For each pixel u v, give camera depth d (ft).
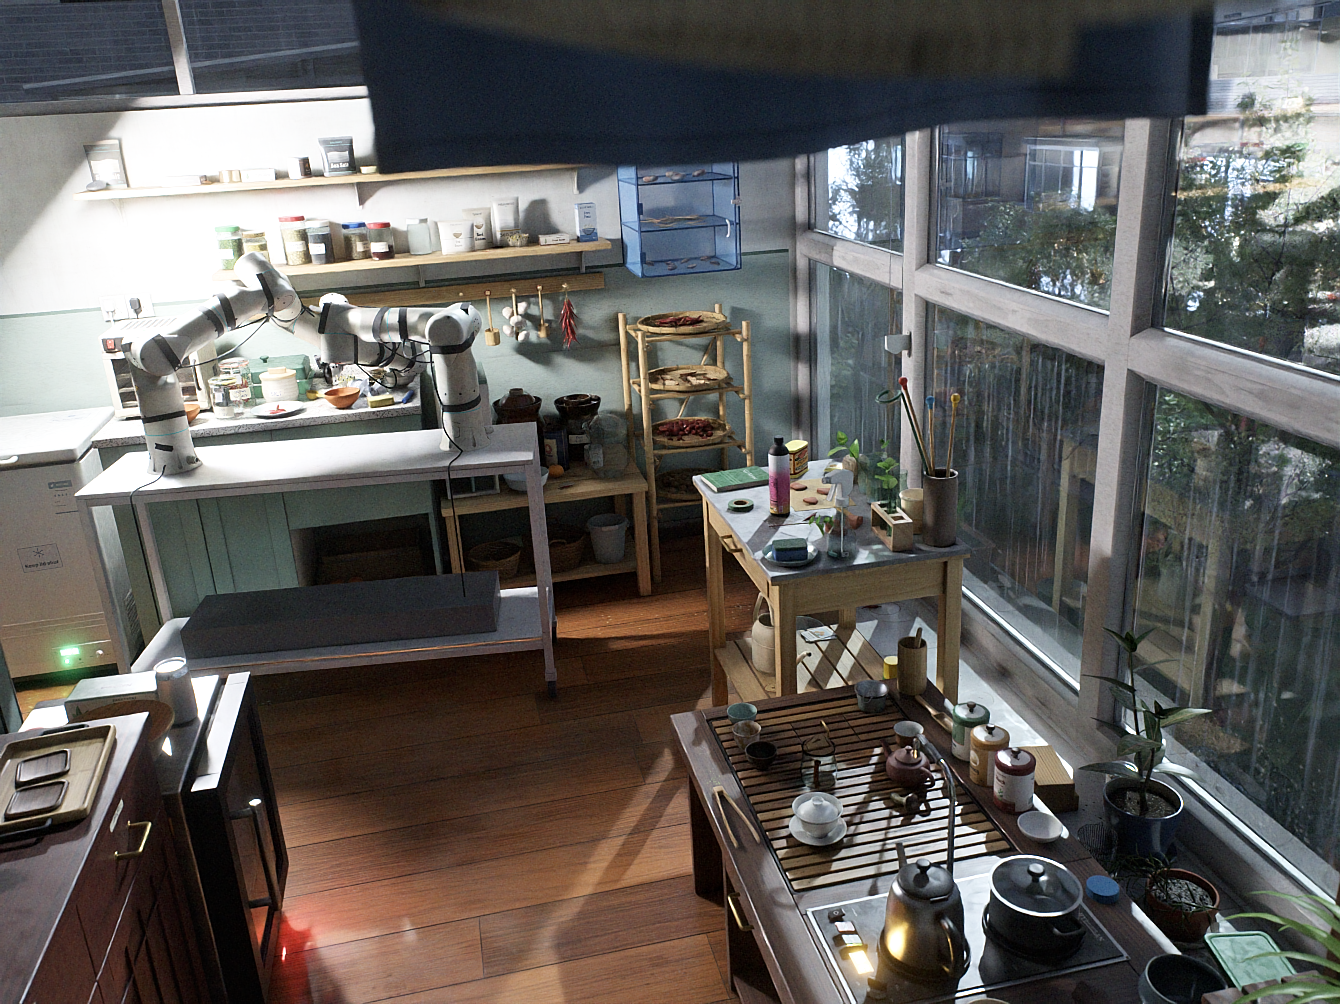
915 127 1.800
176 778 6.840
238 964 7.178
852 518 8.984
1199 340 7.307
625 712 11.282
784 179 14.392
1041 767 8.540
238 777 8.273
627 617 13.350
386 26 1.567
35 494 11.826
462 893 8.826
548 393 14.630
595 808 9.781
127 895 5.819
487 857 9.231
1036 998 5.502
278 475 10.692
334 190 13.273
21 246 12.759
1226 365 6.958
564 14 0.719
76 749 6.069
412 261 13.081
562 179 13.795
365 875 9.107
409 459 10.944
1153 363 7.643
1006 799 6.863
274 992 7.955
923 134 10.731
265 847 7.079
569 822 9.613
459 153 1.639
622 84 1.632
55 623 12.308
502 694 11.770
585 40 0.771
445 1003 7.758
